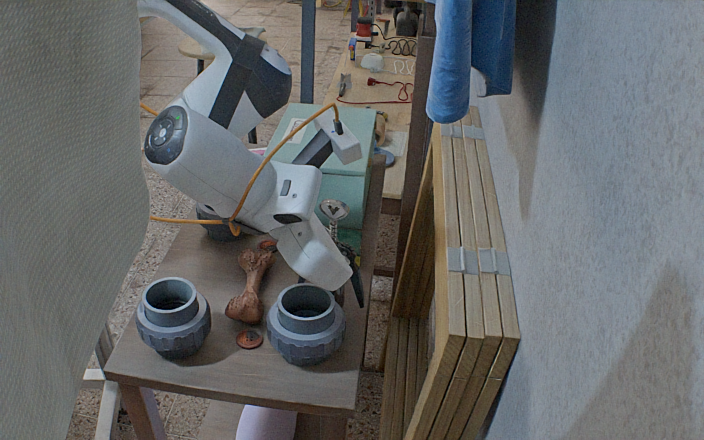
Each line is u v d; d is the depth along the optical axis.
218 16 0.682
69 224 0.277
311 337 0.759
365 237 1.053
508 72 0.683
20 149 0.230
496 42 0.614
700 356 0.257
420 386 1.310
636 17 0.371
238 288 0.925
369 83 2.757
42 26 0.208
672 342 0.292
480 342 0.663
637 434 0.315
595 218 0.450
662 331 0.307
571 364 0.467
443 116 0.608
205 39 0.664
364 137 1.114
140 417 0.833
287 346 0.760
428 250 1.381
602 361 0.397
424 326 1.475
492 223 0.853
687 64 0.293
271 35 4.177
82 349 0.266
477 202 0.896
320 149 0.723
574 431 0.431
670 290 0.303
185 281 0.799
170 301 0.820
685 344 0.276
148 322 0.763
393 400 1.294
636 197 0.368
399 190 1.528
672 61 0.314
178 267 0.960
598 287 0.427
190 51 1.958
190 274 0.947
